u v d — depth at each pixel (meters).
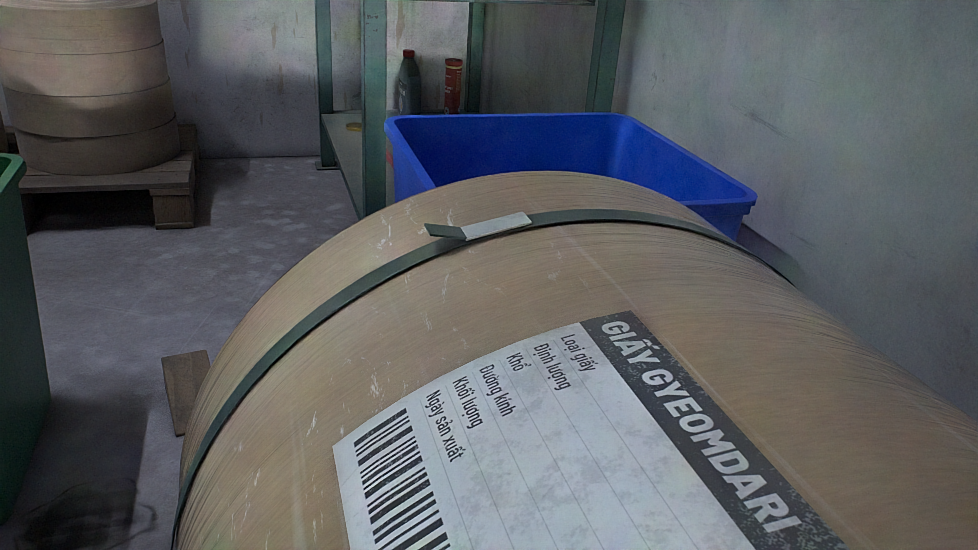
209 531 0.388
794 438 0.279
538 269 0.403
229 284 1.852
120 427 1.358
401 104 2.470
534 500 0.268
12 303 1.192
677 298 0.373
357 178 2.018
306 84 2.625
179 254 1.978
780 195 1.250
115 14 1.942
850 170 1.101
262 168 2.595
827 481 0.260
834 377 0.324
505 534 0.261
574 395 0.307
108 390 1.451
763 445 0.276
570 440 0.287
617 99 1.774
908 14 0.989
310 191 2.434
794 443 0.277
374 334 0.397
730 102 1.361
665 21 1.550
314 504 0.327
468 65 2.631
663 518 0.249
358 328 0.409
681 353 0.328
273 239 2.096
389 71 2.685
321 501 0.326
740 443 0.274
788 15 1.203
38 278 1.818
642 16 1.637
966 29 0.913
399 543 0.279
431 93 2.763
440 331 0.375
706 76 1.426
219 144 2.631
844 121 1.106
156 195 2.058
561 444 0.286
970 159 0.919
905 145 1.007
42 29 1.882
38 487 1.218
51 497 1.201
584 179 0.527
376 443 0.326
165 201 2.075
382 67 1.532
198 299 1.778
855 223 1.100
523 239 0.435
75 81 1.951
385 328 0.397
